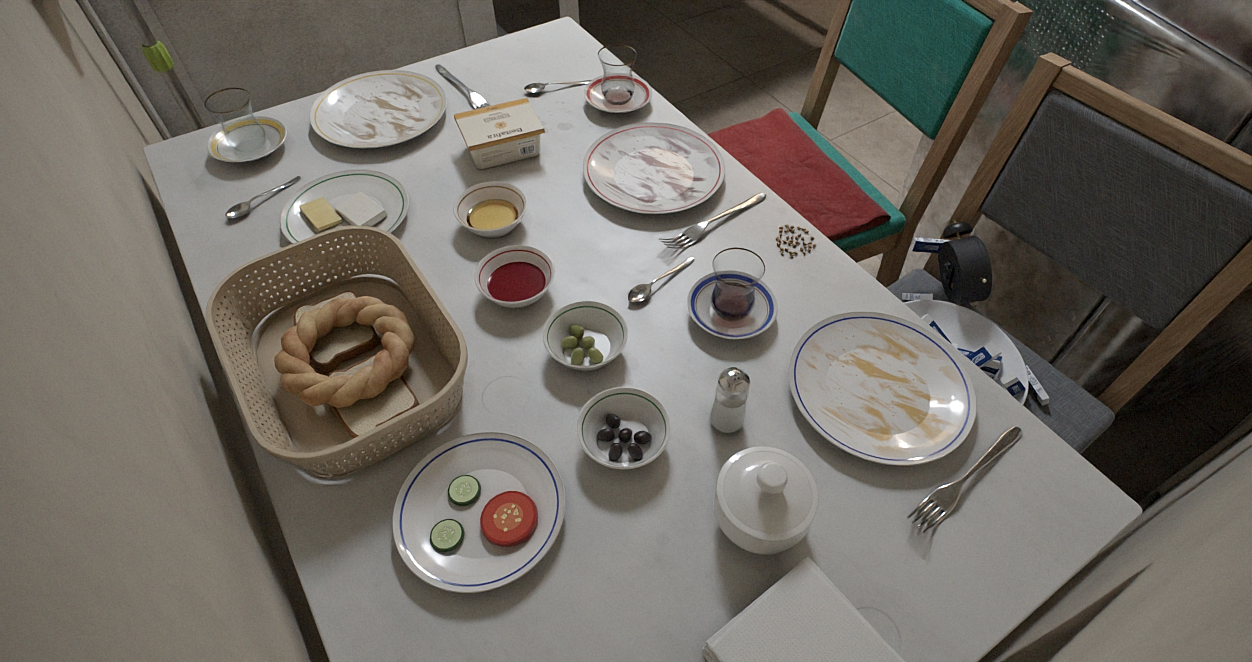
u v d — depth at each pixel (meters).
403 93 1.145
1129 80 1.138
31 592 0.295
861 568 0.677
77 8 1.301
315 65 1.770
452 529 0.683
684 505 0.714
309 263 0.851
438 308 0.780
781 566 0.677
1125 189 0.997
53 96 0.774
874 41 1.374
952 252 1.162
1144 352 1.065
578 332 0.825
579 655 0.624
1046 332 1.450
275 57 1.702
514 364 0.820
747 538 0.638
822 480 0.734
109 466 0.433
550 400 0.790
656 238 0.954
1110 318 1.300
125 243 0.757
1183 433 1.652
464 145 1.073
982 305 1.604
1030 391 1.141
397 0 1.786
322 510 0.704
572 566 0.673
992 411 0.790
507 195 0.973
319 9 1.690
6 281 0.423
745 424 0.774
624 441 0.744
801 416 0.782
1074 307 1.366
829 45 1.490
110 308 0.593
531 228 0.962
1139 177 0.978
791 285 0.904
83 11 1.360
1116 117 0.979
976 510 0.716
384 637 0.631
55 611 0.305
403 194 0.976
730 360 0.828
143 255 0.812
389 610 0.645
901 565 0.679
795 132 1.532
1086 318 1.362
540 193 1.007
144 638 0.369
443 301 0.878
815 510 0.643
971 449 0.759
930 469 0.744
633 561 0.677
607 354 0.823
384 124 1.094
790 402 0.793
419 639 0.630
